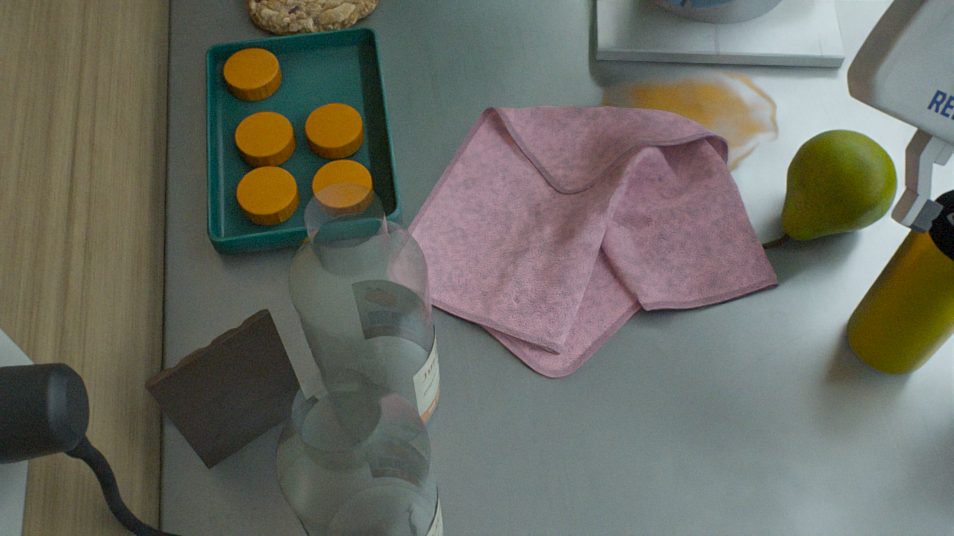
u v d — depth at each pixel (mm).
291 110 704
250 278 633
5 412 332
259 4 746
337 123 678
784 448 569
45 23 476
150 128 656
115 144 568
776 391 588
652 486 558
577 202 643
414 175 676
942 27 444
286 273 635
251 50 715
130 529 477
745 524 546
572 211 639
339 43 729
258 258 641
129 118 606
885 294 542
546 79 721
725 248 638
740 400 585
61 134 477
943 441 570
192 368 475
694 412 581
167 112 710
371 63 727
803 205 616
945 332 536
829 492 555
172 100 714
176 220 658
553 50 737
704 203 645
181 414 499
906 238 519
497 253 637
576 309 608
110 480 410
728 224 645
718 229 643
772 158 681
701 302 618
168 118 706
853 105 706
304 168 676
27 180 425
